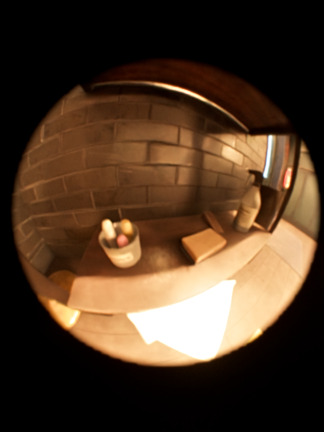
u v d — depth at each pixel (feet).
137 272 0.502
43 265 0.544
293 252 0.932
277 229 2.083
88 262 0.477
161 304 0.331
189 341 0.333
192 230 0.958
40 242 0.629
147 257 0.624
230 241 0.784
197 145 0.883
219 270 0.512
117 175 0.822
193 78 0.266
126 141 0.685
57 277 0.569
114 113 0.489
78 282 0.319
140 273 0.498
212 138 0.869
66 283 0.577
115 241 0.518
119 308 0.274
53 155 0.420
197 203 1.289
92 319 0.391
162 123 0.677
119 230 0.646
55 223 0.742
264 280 0.764
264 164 1.387
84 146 0.553
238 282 0.913
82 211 0.849
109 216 0.998
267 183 2.719
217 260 0.595
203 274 0.500
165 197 1.102
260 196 1.227
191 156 0.937
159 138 0.756
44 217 0.625
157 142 0.773
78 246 1.007
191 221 1.128
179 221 1.116
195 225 1.049
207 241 0.646
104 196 0.874
